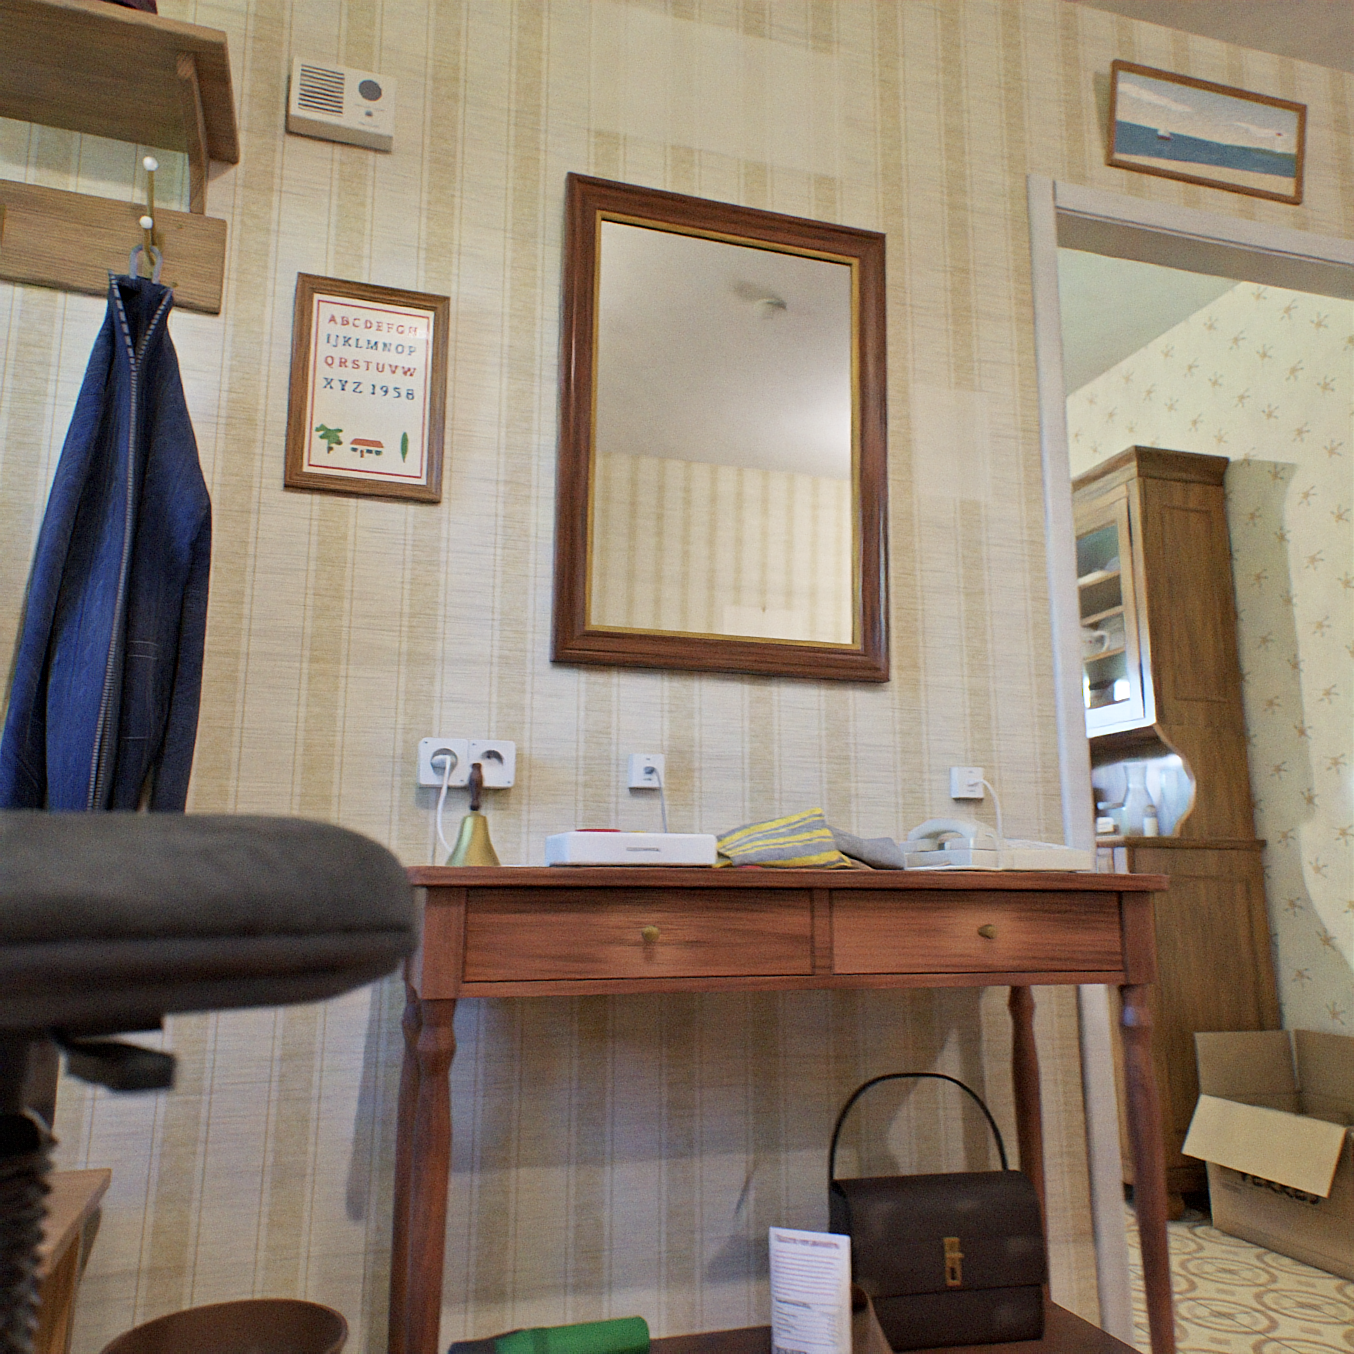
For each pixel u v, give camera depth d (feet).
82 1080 1.533
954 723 6.104
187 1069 4.705
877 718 5.969
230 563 5.122
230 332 5.314
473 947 4.048
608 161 6.092
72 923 1.420
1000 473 6.497
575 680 5.508
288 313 5.413
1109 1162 5.856
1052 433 6.611
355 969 1.864
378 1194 4.834
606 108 6.148
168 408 4.731
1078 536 11.042
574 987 4.130
